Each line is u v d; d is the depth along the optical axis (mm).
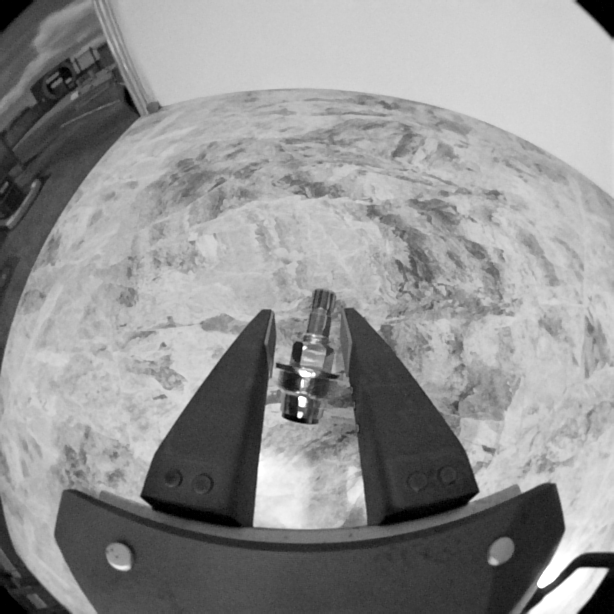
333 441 221
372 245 291
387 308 262
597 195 321
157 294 291
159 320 278
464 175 330
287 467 214
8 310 1440
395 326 255
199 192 349
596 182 332
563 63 134
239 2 251
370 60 364
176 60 389
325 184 332
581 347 217
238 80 458
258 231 310
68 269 330
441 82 359
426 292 265
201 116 455
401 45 309
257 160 364
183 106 499
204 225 323
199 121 445
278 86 468
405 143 362
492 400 216
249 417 65
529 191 317
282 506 200
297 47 364
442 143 362
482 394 220
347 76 415
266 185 340
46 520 166
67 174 2132
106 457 220
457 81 340
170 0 209
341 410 230
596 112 169
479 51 247
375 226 300
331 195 323
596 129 208
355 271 280
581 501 131
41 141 3916
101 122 2685
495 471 187
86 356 269
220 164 370
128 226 343
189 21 284
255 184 343
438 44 276
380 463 51
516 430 200
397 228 297
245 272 290
